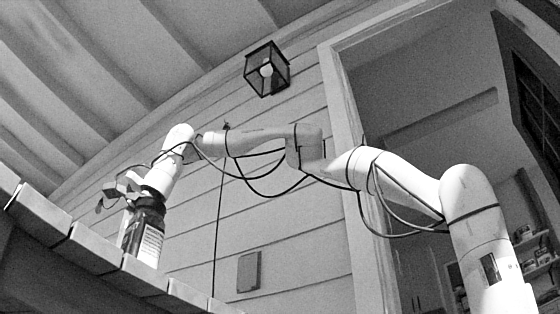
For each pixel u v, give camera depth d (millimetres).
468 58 2319
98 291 413
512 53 1325
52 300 336
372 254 810
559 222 2711
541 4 836
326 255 908
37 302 313
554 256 2376
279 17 2091
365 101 2667
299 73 1614
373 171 604
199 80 2238
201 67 2221
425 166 3248
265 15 1942
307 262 928
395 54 2339
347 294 800
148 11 1866
